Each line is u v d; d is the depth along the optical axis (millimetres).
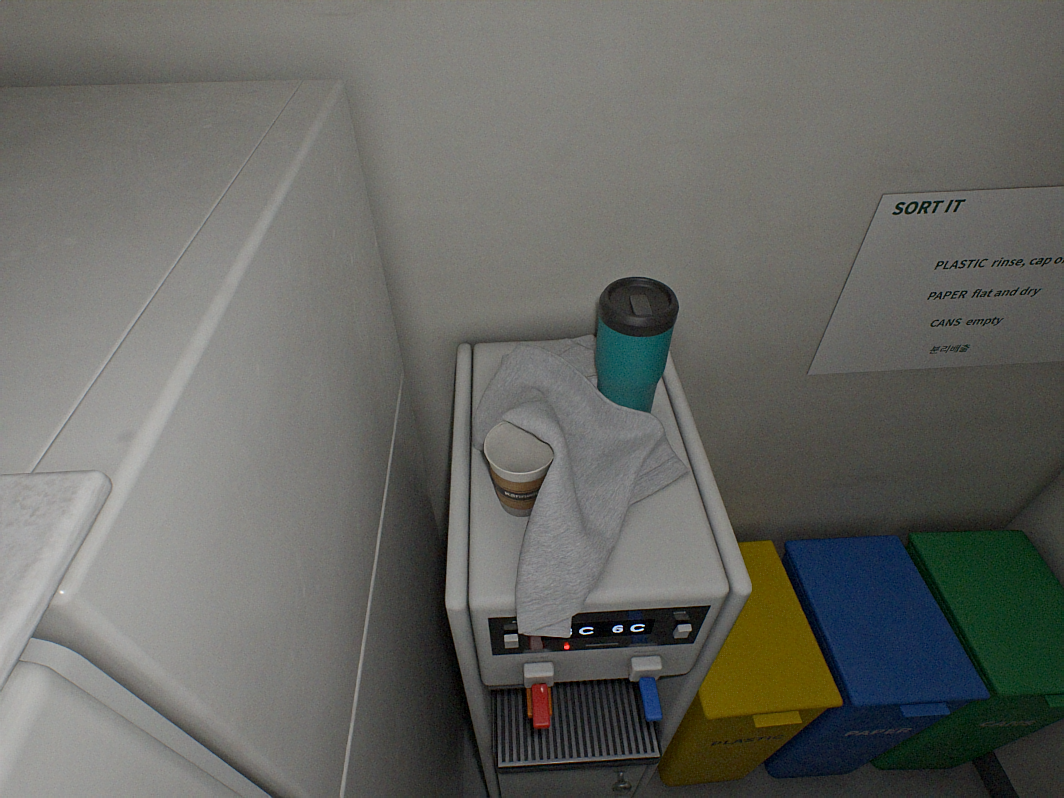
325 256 481
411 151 649
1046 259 794
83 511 199
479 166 665
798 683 1012
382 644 621
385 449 679
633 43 587
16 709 171
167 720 259
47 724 179
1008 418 1028
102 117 494
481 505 631
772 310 832
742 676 1021
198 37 563
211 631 276
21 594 175
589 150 659
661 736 891
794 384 940
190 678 257
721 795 1369
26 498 199
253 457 330
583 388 704
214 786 276
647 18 572
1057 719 1120
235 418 310
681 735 1155
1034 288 828
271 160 427
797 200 716
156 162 427
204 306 298
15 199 386
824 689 1005
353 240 575
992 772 1353
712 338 863
